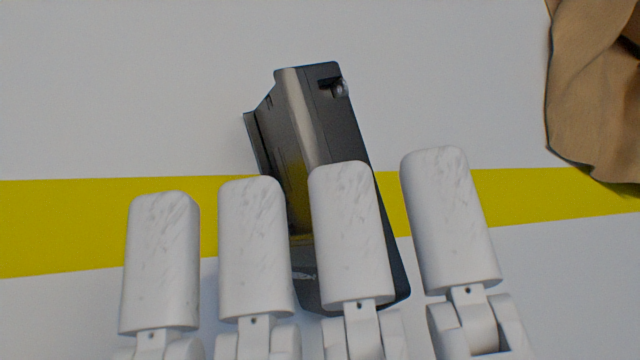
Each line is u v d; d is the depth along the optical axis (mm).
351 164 86
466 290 78
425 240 79
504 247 227
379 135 205
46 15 152
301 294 167
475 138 231
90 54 156
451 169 83
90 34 157
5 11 147
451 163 84
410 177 85
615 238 268
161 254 83
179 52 170
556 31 265
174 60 169
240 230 83
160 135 162
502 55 252
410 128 213
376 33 214
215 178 168
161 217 86
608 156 272
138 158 157
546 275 237
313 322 175
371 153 201
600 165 270
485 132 235
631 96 283
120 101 158
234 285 79
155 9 169
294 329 77
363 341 73
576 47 257
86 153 150
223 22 180
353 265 78
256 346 75
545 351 227
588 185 265
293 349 74
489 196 228
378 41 214
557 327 233
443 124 223
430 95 223
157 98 164
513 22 261
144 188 156
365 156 141
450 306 75
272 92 151
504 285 222
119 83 159
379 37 215
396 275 139
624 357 253
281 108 148
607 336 249
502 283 222
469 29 243
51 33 152
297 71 136
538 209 242
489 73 244
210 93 173
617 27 256
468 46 241
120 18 163
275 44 189
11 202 138
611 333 251
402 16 224
